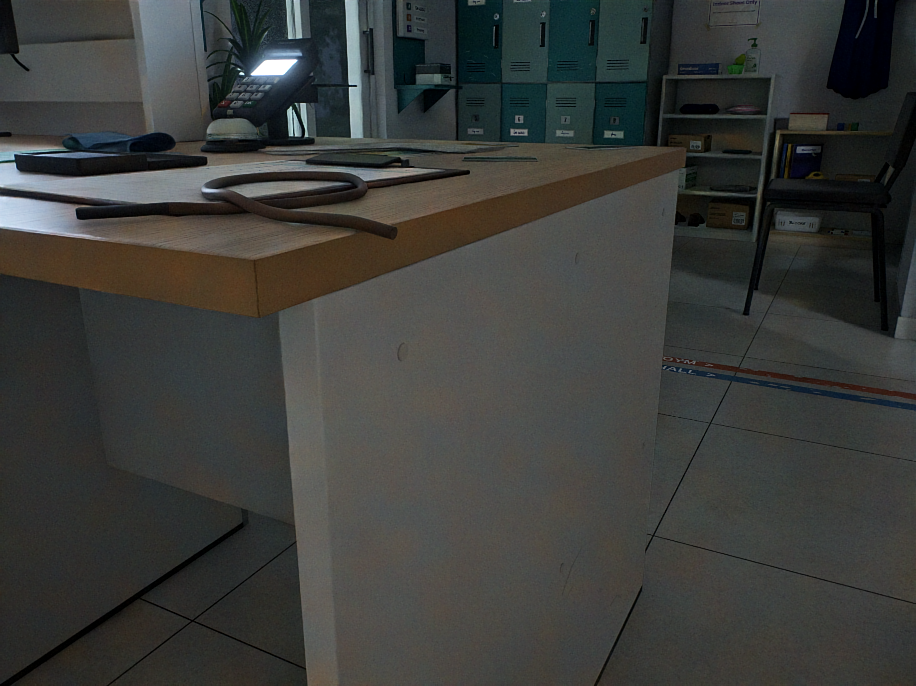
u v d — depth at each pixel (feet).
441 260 1.587
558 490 2.562
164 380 3.451
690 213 15.973
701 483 5.420
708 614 4.043
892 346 8.421
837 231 14.212
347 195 1.648
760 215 14.766
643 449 3.716
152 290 1.205
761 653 3.759
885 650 3.780
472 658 2.081
